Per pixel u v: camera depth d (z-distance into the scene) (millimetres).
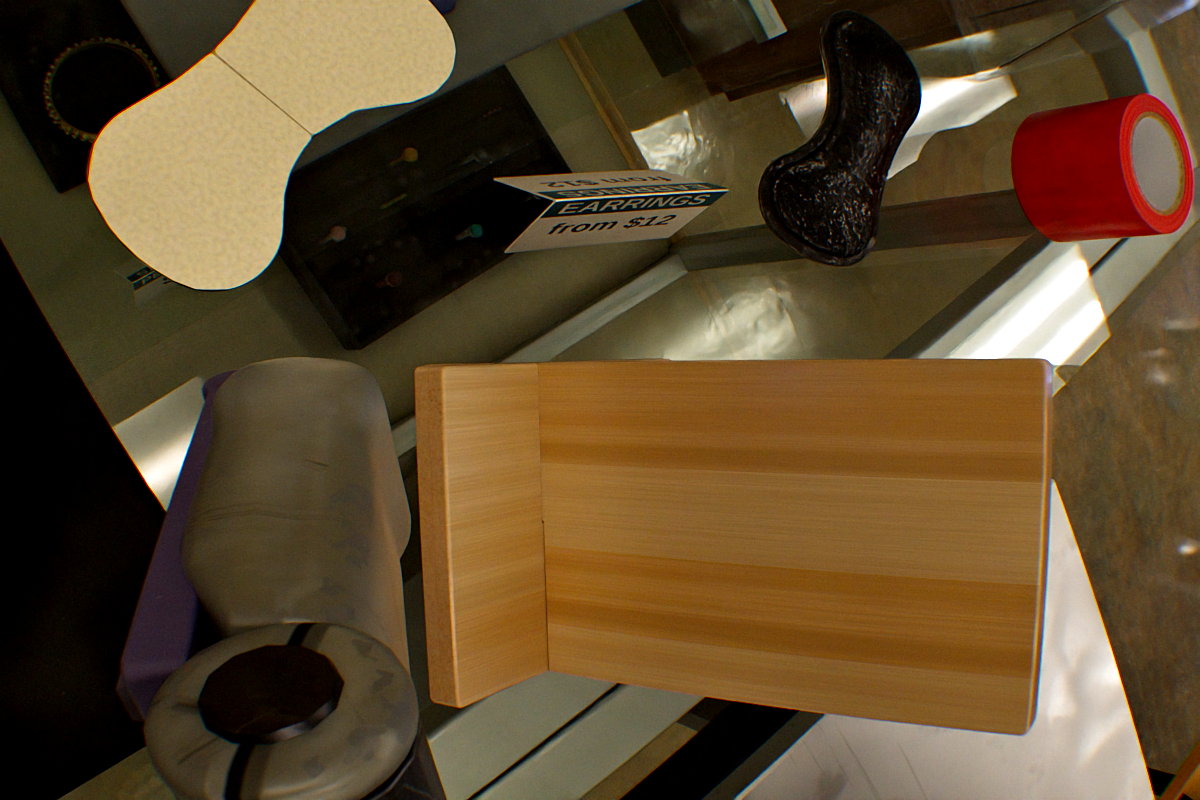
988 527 181
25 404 197
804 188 308
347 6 230
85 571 204
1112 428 2068
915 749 442
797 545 201
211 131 216
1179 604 2288
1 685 194
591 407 224
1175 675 2309
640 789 422
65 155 591
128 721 209
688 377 211
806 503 199
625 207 254
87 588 204
